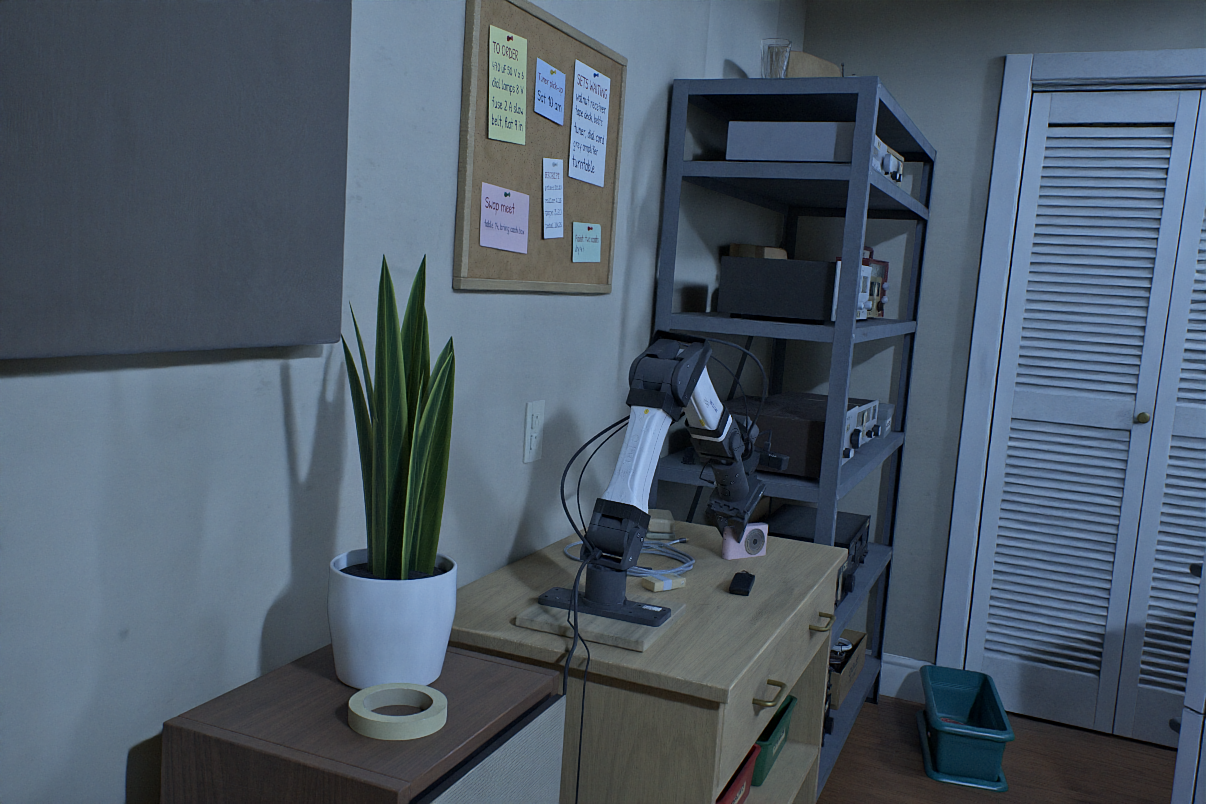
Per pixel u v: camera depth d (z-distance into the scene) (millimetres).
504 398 1863
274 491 1327
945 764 3009
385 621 1180
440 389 1203
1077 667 3423
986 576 3493
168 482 1164
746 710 1558
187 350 1112
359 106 1397
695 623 1650
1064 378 3365
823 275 2361
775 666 1715
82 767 1104
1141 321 3258
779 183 2762
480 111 1657
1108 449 3333
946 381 3444
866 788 2919
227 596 1271
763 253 2879
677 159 2418
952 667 3501
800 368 3630
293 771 1038
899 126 2853
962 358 3418
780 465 2013
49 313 952
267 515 1320
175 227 1073
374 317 1479
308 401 1368
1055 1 3227
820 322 2396
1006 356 3409
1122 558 3329
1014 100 3278
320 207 1276
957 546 3460
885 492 3553
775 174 2334
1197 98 3144
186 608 1212
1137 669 3341
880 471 3553
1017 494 3447
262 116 1169
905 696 3572
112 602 1113
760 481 2010
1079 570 3388
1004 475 3456
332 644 1229
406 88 1490
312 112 1244
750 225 3199
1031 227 3347
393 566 1223
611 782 1496
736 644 1568
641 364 1689
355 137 1397
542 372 1992
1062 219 3321
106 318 1009
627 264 2324
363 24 1387
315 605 1431
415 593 1187
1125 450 3316
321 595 1440
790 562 2055
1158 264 3219
